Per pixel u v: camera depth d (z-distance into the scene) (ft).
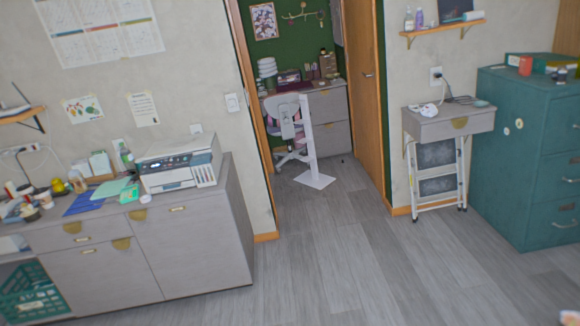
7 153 6.717
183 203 5.910
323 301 6.498
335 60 11.618
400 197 8.243
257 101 10.514
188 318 6.682
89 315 7.140
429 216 8.201
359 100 9.684
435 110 6.392
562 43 6.688
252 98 10.459
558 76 5.310
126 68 6.403
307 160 10.140
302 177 10.959
